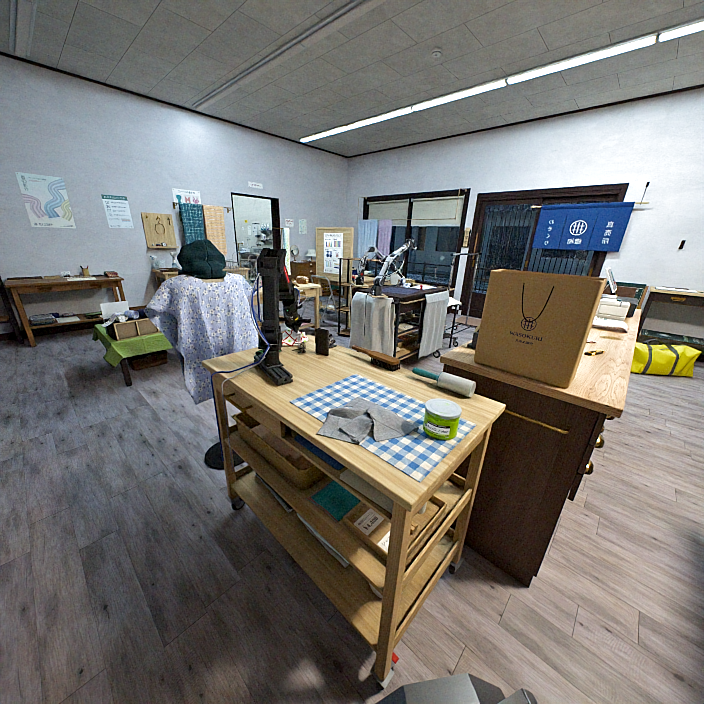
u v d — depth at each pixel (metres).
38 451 1.956
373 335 3.019
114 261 4.423
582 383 1.067
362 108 4.357
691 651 1.090
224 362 1.267
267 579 1.272
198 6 2.505
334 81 3.632
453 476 1.183
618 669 1.037
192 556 1.352
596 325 1.793
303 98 4.105
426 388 1.102
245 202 10.265
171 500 1.631
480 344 1.183
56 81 3.583
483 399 1.038
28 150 3.571
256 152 5.463
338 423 0.857
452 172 5.483
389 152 6.231
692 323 3.912
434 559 1.171
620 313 1.978
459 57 3.076
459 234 5.660
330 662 1.030
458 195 5.247
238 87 3.749
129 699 0.933
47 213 3.813
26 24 2.719
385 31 2.729
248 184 5.508
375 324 2.974
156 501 1.622
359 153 6.659
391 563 0.744
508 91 3.729
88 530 1.453
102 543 1.395
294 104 4.301
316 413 0.919
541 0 2.324
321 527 0.984
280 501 1.388
